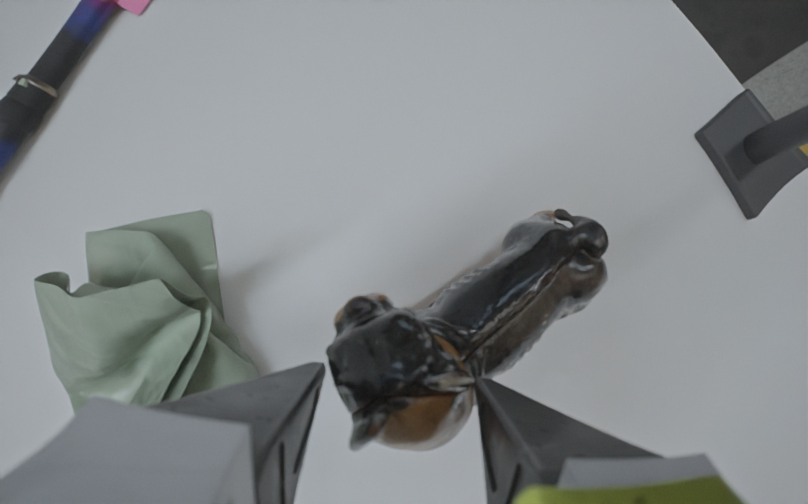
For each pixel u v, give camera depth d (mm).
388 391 101
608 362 225
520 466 77
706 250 233
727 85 246
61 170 227
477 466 218
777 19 1170
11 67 232
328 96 235
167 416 55
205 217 224
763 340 229
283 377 103
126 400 206
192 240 221
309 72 236
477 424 220
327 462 216
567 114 238
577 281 152
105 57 235
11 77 232
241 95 234
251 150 231
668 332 228
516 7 245
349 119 234
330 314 224
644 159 237
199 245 221
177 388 177
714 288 231
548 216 201
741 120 231
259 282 224
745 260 234
